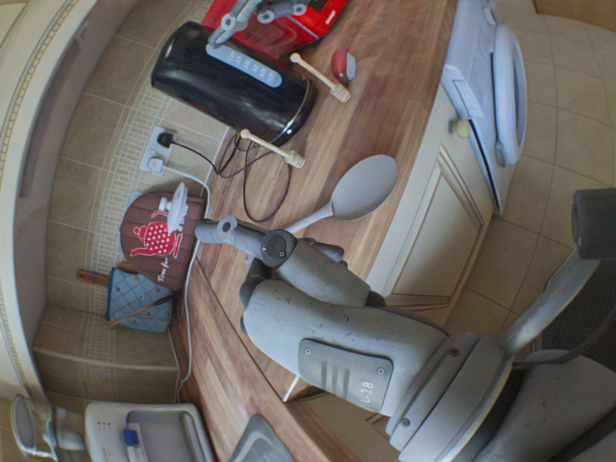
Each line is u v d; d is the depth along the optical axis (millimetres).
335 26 418
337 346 89
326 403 354
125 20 378
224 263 507
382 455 256
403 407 68
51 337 402
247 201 487
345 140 314
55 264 503
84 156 490
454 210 474
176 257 691
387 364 80
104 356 507
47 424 169
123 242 621
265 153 471
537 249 685
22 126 152
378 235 272
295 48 494
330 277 106
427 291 529
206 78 285
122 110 518
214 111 342
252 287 119
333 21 394
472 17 258
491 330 764
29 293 336
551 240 640
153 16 428
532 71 687
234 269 466
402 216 345
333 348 89
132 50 449
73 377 413
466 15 251
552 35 509
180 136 663
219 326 471
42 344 353
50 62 142
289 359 101
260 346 114
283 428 276
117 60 435
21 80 111
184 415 478
